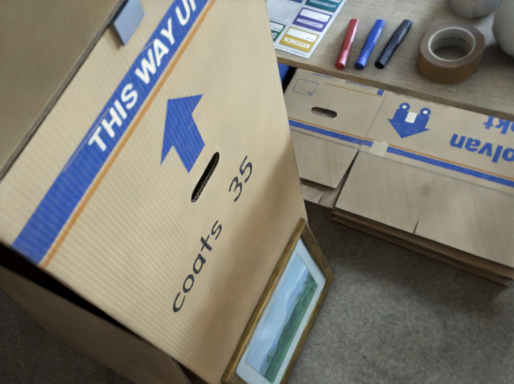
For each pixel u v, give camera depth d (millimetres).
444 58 1157
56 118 554
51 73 551
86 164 620
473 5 1152
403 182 1792
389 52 1170
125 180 698
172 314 970
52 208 595
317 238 1859
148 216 778
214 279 1092
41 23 584
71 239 643
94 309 1905
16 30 588
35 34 579
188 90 755
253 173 1079
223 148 919
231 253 1125
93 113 600
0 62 574
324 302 1762
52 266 629
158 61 672
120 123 648
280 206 1307
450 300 1685
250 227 1170
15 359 1913
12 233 556
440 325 1661
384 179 1811
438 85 1133
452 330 1648
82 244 665
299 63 1241
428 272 1734
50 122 548
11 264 1469
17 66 566
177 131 768
